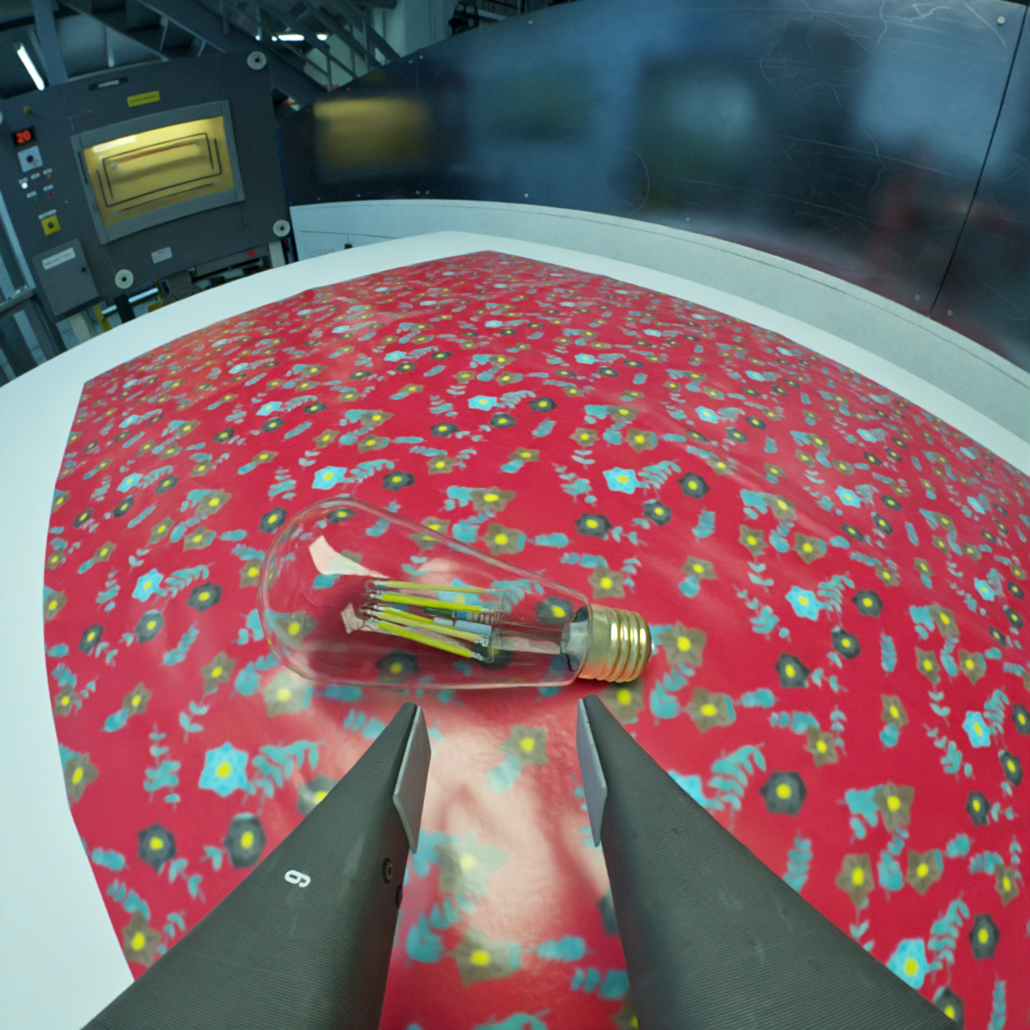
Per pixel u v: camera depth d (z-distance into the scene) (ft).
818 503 0.714
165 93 3.821
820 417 0.966
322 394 0.991
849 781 0.365
